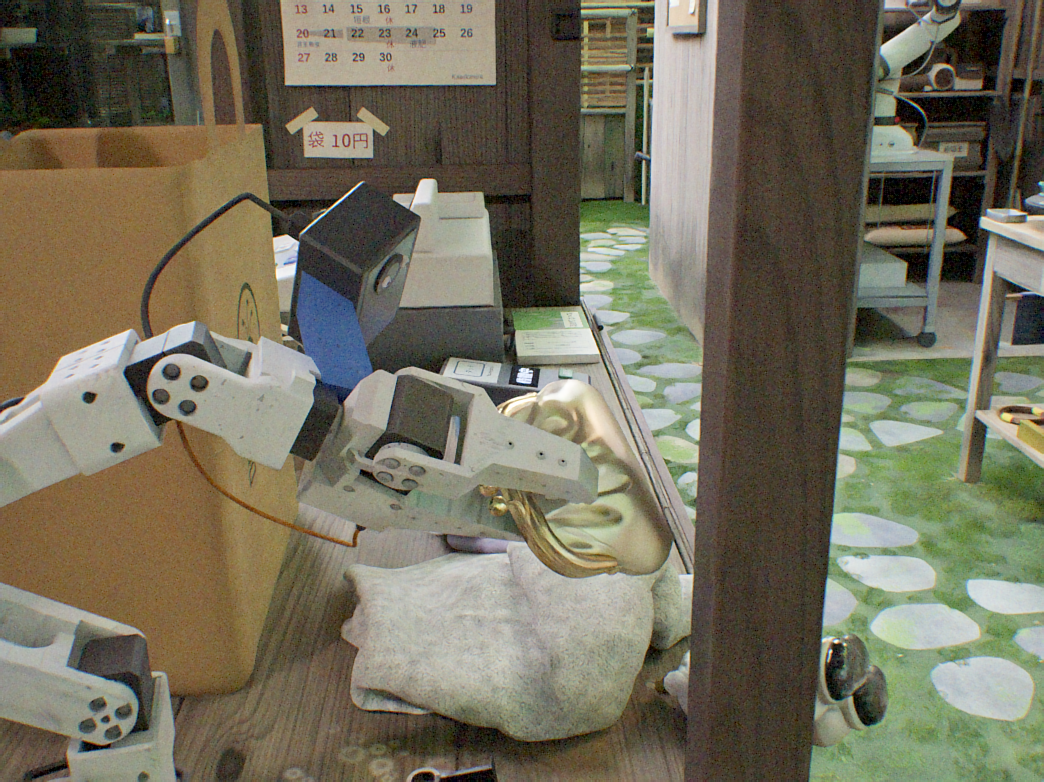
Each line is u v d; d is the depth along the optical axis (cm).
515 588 68.2
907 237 513.8
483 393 41.3
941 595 236.0
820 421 43.3
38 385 57.3
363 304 44.1
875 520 273.1
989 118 519.3
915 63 525.7
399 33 148.0
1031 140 480.6
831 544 261.1
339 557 81.4
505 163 153.5
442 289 116.5
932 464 307.5
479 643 63.4
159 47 484.8
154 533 60.7
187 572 61.4
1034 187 479.2
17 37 450.0
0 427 37.2
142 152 79.2
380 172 151.3
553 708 58.7
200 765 58.4
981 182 529.5
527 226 157.7
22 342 56.5
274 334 81.0
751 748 48.6
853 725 55.0
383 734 60.7
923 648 216.7
